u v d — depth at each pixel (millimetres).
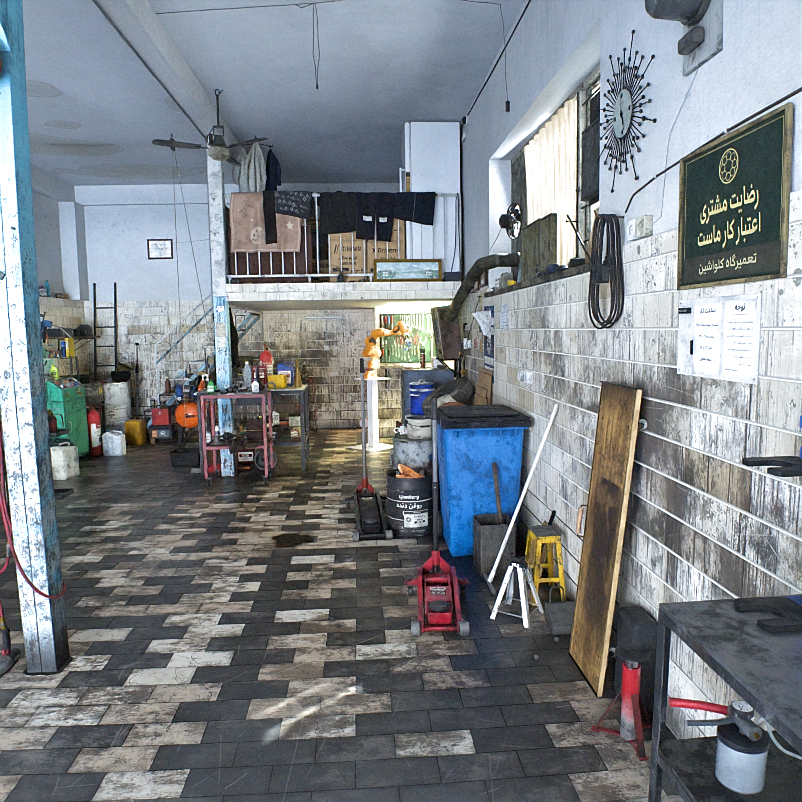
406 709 2591
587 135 3627
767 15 1758
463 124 6811
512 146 5164
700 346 2146
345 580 3963
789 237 1684
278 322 9895
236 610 3546
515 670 2877
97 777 2185
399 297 6772
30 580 2826
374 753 2316
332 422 10138
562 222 4185
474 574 4029
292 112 6466
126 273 9659
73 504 5794
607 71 2918
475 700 2647
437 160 6802
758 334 1826
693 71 2162
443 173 6822
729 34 1948
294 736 2421
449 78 5641
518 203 5398
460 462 4222
